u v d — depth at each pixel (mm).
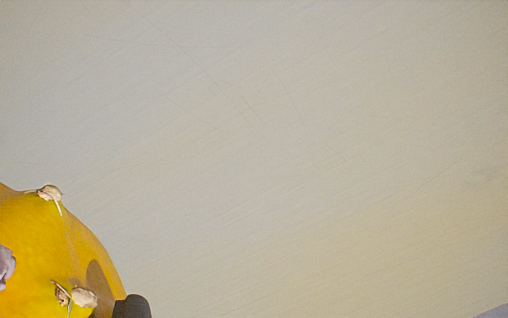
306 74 246
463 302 316
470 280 307
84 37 242
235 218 291
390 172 271
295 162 271
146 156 273
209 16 234
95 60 247
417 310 321
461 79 244
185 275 314
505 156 263
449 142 261
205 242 300
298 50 240
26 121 266
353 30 234
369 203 282
